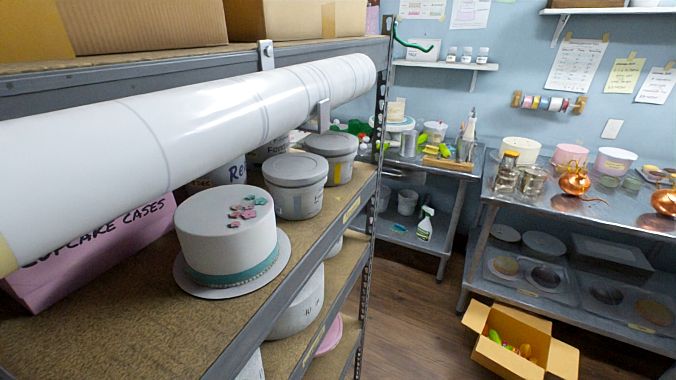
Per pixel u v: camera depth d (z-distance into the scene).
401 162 1.806
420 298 2.035
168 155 0.166
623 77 1.642
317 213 0.640
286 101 0.258
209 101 0.195
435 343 1.747
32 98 0.159
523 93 1.886
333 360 1.083
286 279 0.482
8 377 0.270
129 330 0.397
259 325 0.437
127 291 0.455
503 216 2.291
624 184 1.531
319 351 0.985
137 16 0.240
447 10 1.875
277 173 0.574
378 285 2.135
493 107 1.996
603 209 1.346
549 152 1.964
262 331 0.449
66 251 0.431
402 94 2.232
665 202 1.264
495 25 1.799
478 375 1.588
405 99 2.238
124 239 0.507
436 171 1.728
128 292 0.453
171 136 0.167
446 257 1.999
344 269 0.862
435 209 2.530
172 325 0.404
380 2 2.027
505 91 1.925
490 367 1.603
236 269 0.449
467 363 1.645
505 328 1.712
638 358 1.673
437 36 1.962
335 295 0.779
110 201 0.144
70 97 0.174
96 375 0.346
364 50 0.558
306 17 0.451
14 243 0.115
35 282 0.406
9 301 0.438
